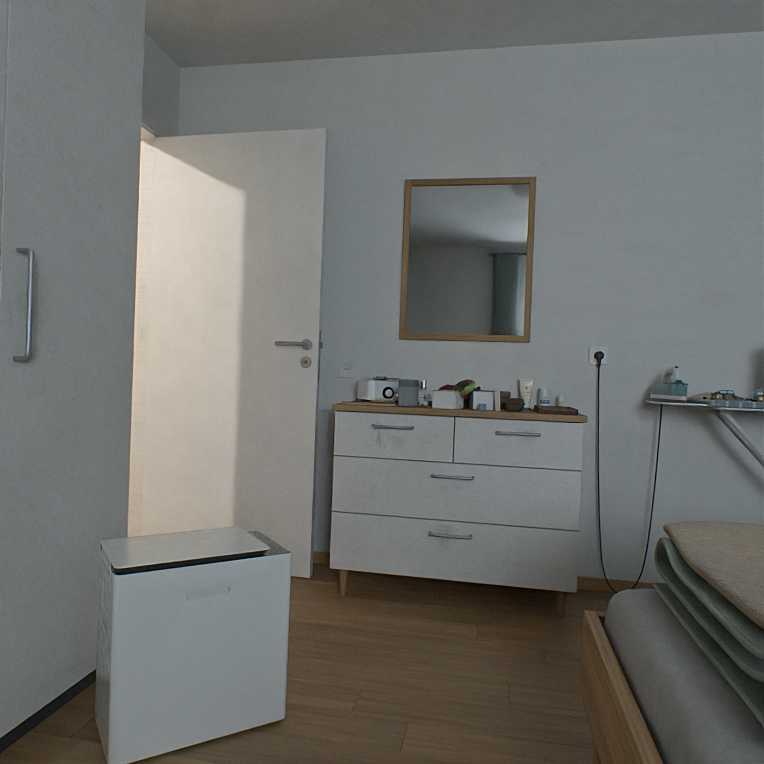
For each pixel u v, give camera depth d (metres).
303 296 2.714
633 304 2.682
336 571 2.841
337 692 1.759
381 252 2.893
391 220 2.883
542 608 2.473
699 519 2.634
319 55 2.913
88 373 1.593
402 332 2.852
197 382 2.830
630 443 2.686
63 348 1.497
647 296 2.671
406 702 1.719
